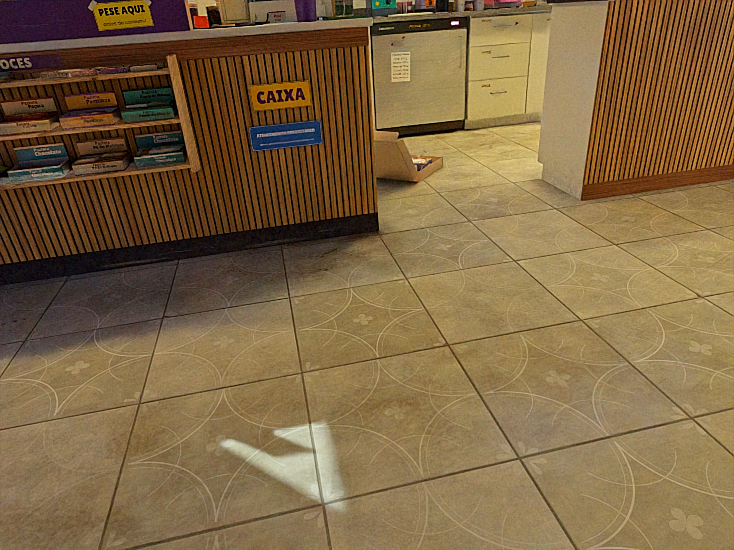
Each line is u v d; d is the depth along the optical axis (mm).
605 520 1003
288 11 2050
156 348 1637
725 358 1418
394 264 2073
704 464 1106
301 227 2303
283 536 1015
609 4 2169
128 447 1260
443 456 1172
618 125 2428
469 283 1891
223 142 2054
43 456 1248
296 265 2122
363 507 1063
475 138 3941
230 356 1574
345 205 2293
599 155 2479
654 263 1941
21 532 1060
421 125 4098
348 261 2125
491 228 2342
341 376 1453
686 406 1264
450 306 1754
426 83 3931
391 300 1816
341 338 1622
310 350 1575
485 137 3950
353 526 1025
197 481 1151
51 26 1752
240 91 1983
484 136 3982
